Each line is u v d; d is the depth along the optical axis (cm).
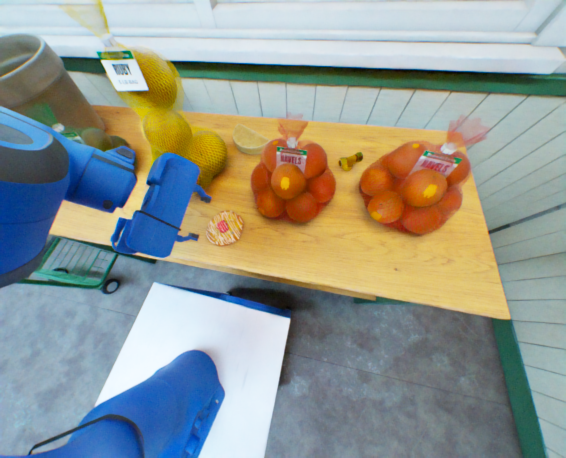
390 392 91.5
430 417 87.0
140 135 61.5
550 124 52.9
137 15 50.2
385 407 89.4
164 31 50.8
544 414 75.9
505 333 93.3
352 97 56.2
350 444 85.0
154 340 47.3
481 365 93.5
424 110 55.7
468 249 40.4
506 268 97.6
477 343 97.2
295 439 86.8
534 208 84.8
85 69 62.9
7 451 91.3
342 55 43.8
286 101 61.5
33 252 20.5
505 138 58.8
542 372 78.3
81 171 23.6
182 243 45.1
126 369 45.1
